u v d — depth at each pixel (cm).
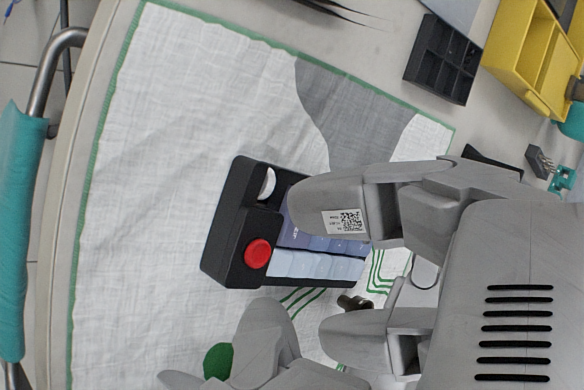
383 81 31.9
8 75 55.7
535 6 37.3
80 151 16.9
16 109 20.1
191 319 26.9
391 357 18.0
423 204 13.0
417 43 32.2
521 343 7.2
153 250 22.7
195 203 23.8
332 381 10.5
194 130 21.6
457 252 9.3
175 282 24.8
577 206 9.9
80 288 19.6
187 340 27.2
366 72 30.1
